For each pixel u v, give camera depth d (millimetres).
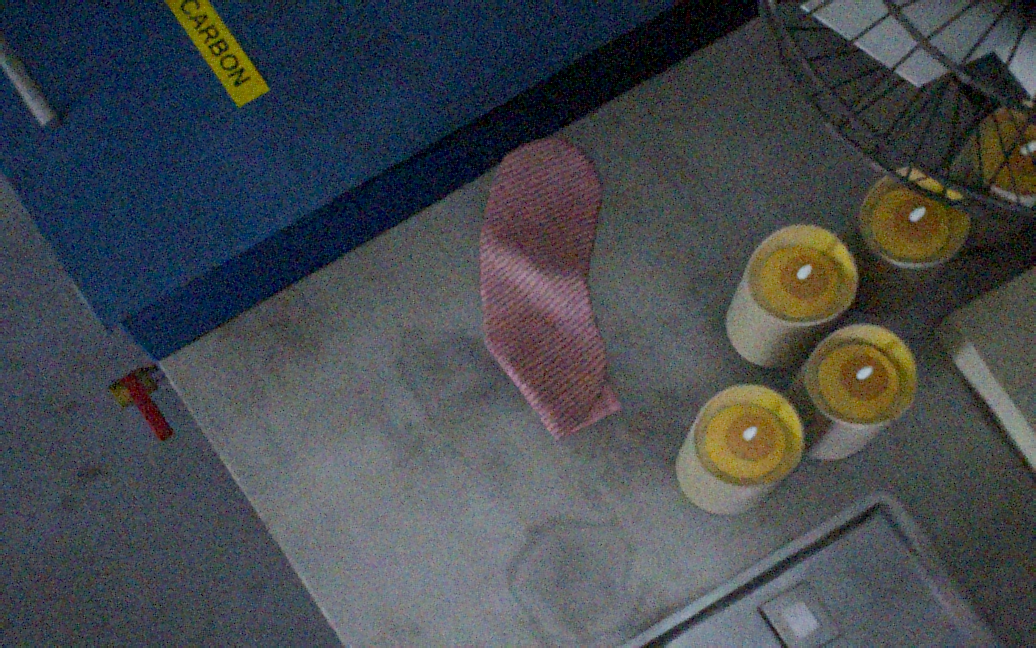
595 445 1571
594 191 1613
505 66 1688
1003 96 849
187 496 2420
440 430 1575
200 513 2415
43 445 2436
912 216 1437
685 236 1608
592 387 1572
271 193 1665
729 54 1642
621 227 1610
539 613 1542
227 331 1594
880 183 1442
